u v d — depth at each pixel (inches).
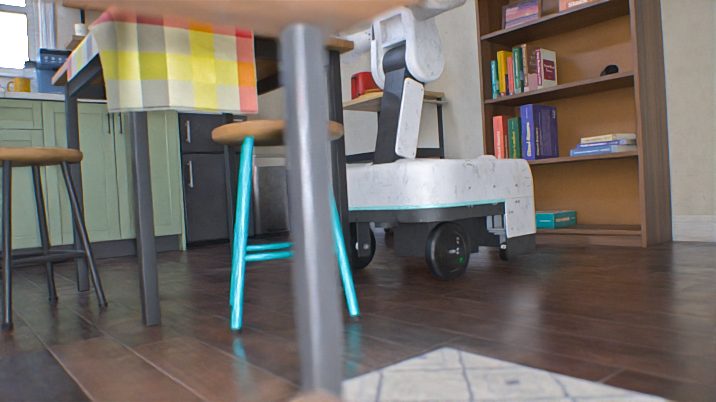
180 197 127.47
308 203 14.41
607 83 91.25
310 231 14.42
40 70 119.61
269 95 171.31
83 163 114.16
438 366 33.36
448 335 41.05
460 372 32.02
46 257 55.75
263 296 61.81
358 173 70.50
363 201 69.96
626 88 95.87
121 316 54.64
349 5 13.34
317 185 14.56
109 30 45.58
